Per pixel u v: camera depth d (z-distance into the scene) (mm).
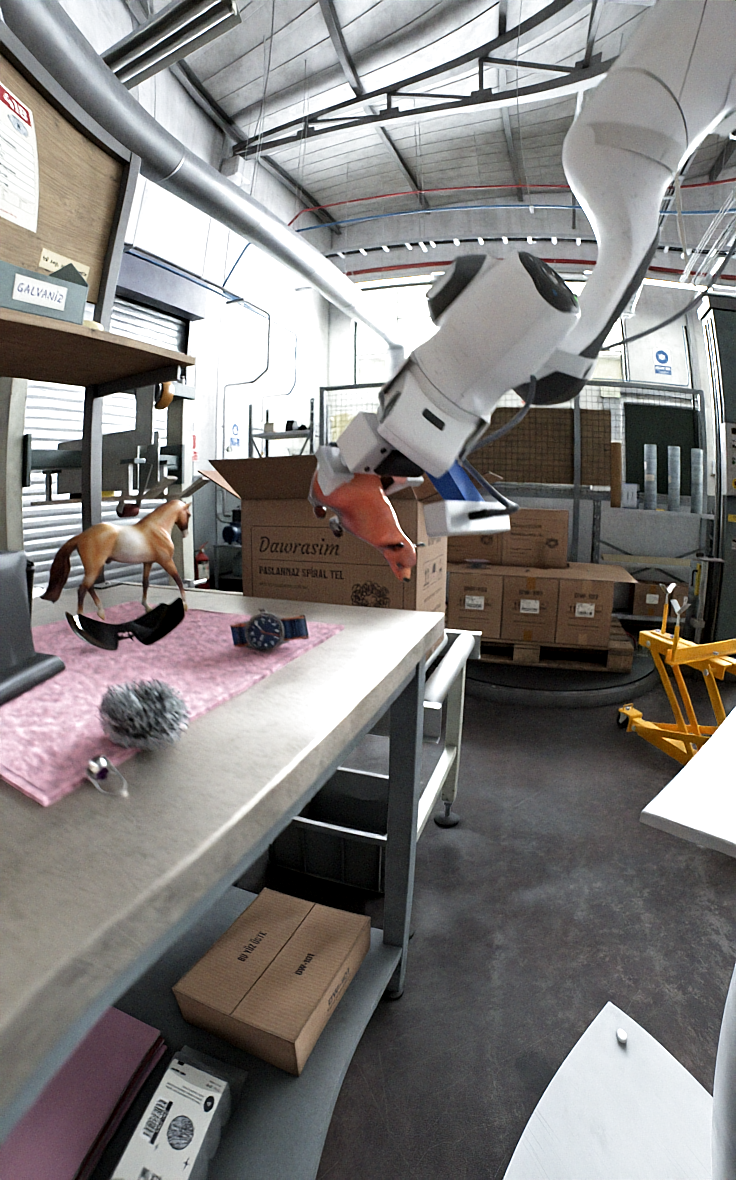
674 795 353
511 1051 658
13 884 160
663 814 330
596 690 2393
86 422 865
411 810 726
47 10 1448
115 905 165
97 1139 434
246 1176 415
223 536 5355
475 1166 530
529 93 3441
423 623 668
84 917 153
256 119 4297
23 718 322
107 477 1400
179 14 1994
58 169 647
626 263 393
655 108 293
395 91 3872
